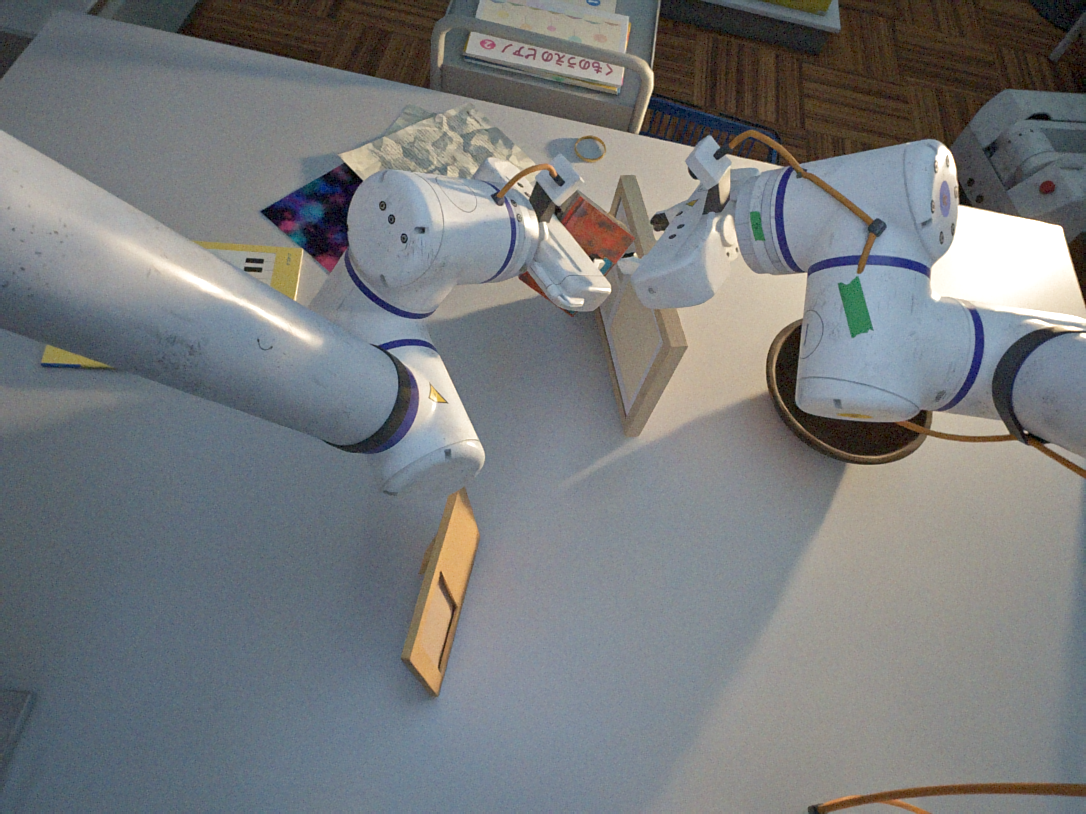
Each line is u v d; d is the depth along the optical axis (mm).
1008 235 1432
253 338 463
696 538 1017
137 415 980
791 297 1264
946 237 635
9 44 2004
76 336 384
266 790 795
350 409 564
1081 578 1080
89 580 871
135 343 405
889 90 3112
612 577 971
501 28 1350
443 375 700
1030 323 620
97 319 380
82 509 909
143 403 990
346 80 1360
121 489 929
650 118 2785
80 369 1000
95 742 792
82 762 781
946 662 984
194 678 837
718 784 867
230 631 867
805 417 1126
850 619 993
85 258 361
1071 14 3615
